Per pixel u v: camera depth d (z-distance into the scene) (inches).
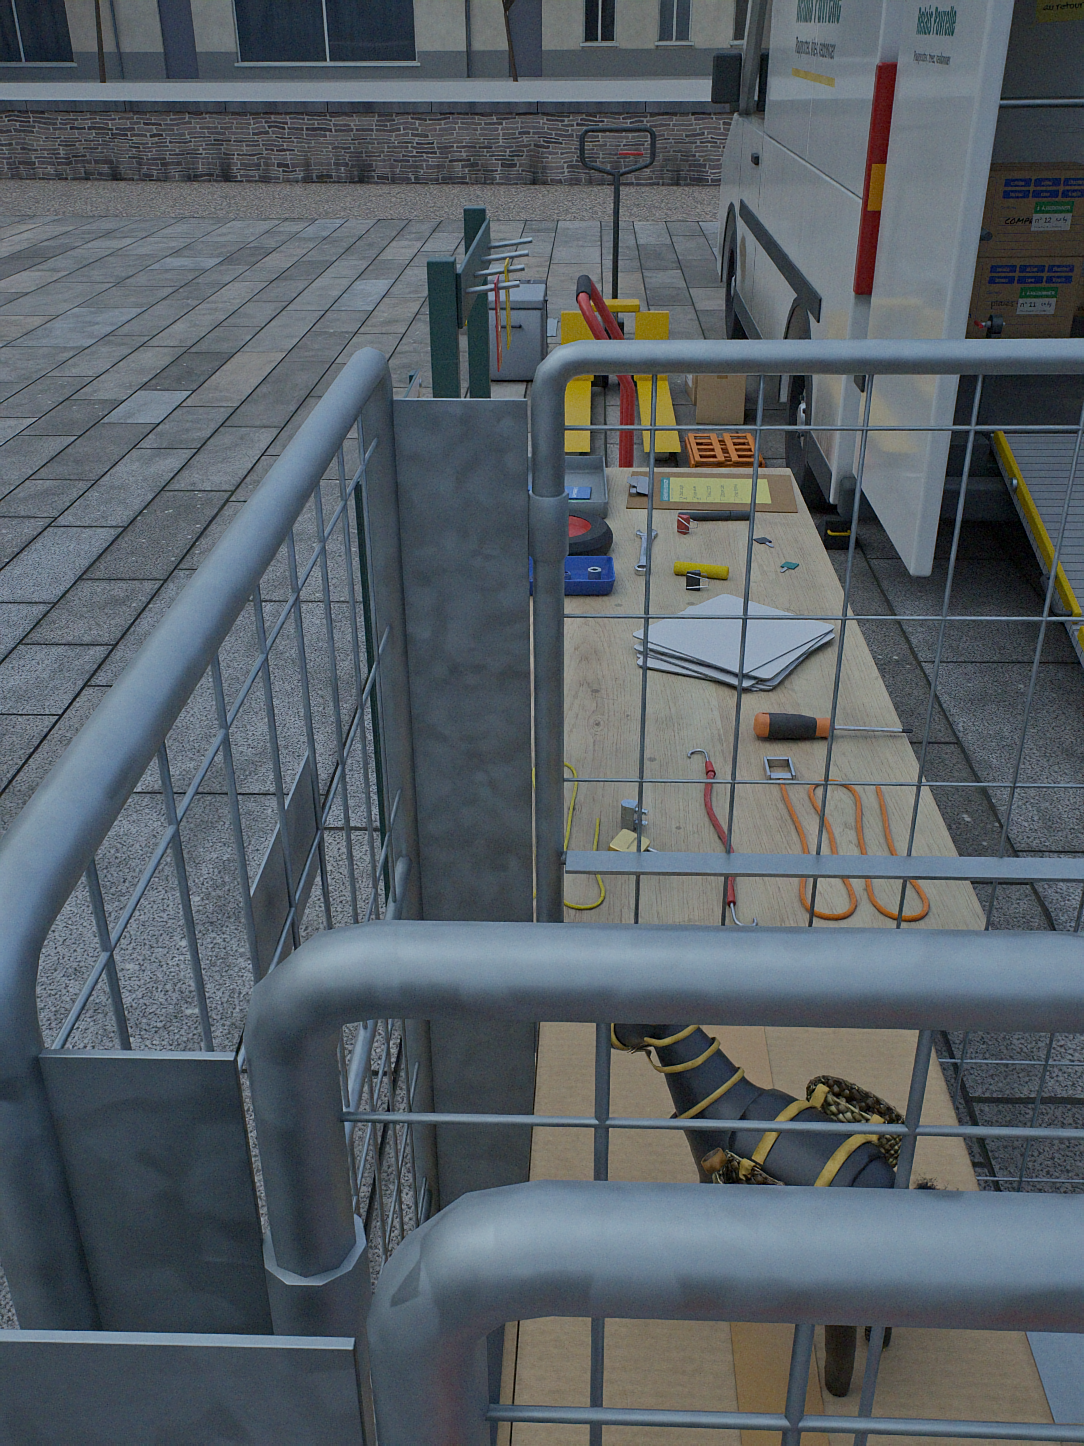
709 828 59.28
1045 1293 9.67
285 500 25.32
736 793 61.95
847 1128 13.98
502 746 43.28
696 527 93.17
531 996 12.78
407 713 42.59
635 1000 12.74
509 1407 11.17
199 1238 15.12
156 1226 15.06
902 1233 9.82
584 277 114.26
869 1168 28.35
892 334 137.75
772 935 12.93
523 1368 30.73
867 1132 13.96
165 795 19.53
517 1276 9.83
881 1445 29.04
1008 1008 12.61
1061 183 201.63
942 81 119.58
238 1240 15.11
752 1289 9.75
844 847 57.84
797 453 203.89
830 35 170.66
